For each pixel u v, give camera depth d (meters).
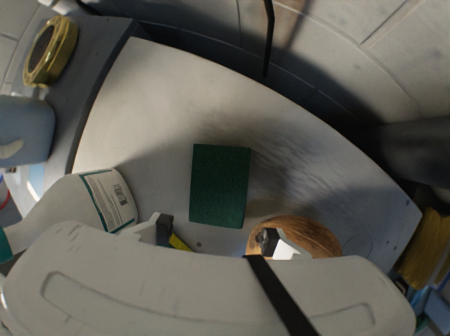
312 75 0.323
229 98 0.235
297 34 0.227
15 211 0.616
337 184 0.226
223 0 0.221
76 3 0.307
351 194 0.223
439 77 0.080
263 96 0.229
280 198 0.239
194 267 0.073
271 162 0.236
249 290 0.063
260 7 0.204
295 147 0.230
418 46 0.080
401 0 0.050
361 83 0.234
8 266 0.466
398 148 0.187
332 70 0.262
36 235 0.102
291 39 0.249
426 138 0.126
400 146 0.182
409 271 0.219
